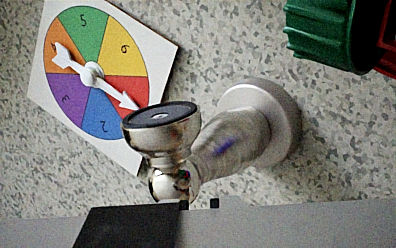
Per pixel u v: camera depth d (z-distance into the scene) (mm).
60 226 81
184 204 149
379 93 356
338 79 366
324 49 254
